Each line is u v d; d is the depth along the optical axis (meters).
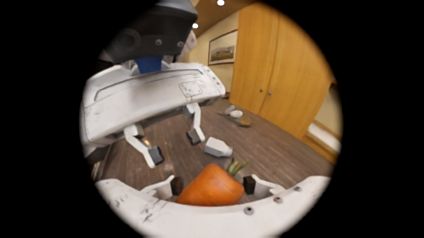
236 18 0.715
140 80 0.061
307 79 0.266
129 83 0.054
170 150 0.276
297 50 0.235
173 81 0.078
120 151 0.211
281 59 0.358
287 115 0.466
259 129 0.442
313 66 0.199
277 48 0.339
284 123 0.500
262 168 0.229
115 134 0.053
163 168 0.210
